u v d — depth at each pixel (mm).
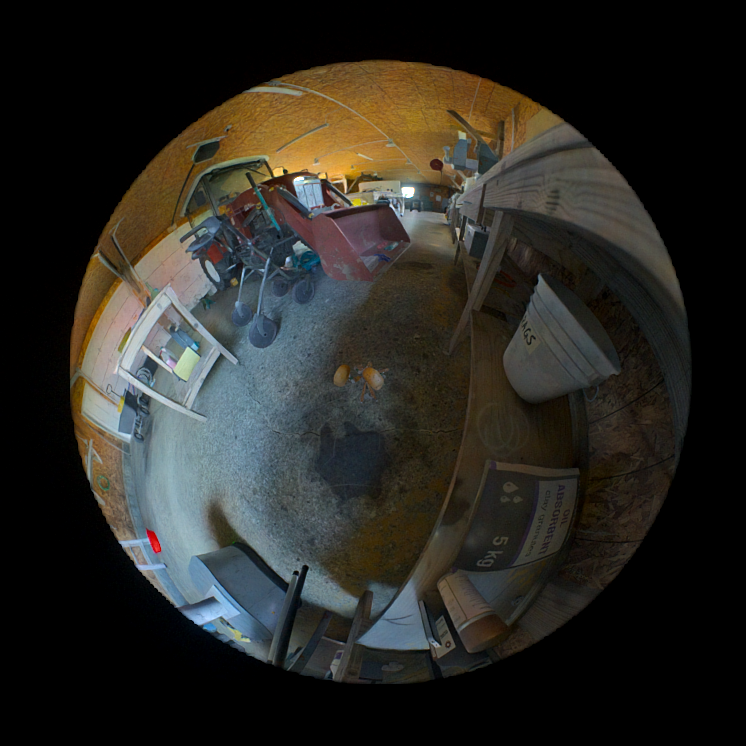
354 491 467
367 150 1358
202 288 2106
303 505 427
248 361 801
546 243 199
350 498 453
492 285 584
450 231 2494
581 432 203
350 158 1779
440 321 862
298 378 716
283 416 620
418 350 761
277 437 570
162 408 608
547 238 184
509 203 98
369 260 1149
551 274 440
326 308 979
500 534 111
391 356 751
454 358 729
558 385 185
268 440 561
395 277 1150
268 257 552
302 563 271
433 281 1111
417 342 787
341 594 188
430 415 601
